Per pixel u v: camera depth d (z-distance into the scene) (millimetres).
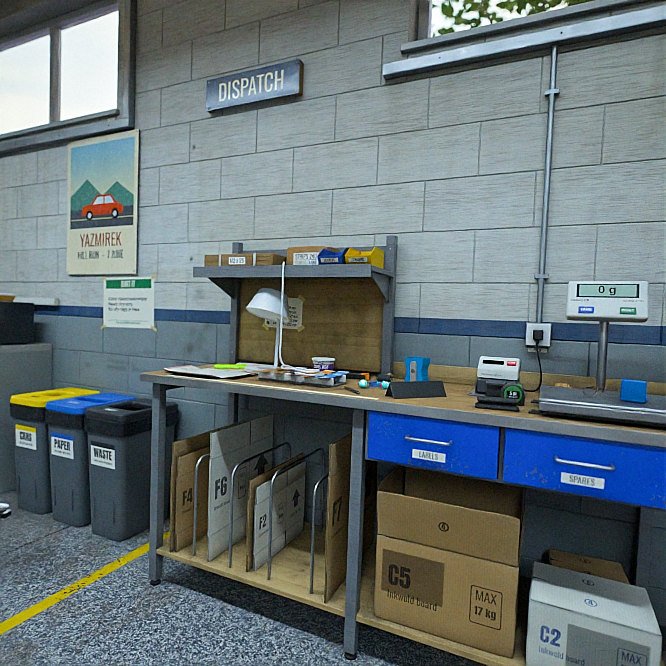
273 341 2296
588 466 1192
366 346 2087
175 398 2645
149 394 2728
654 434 1158
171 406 2527
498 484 1706
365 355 2090
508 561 1371
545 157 1784
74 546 2249
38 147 3104
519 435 1299
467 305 1939
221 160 2465
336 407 2209
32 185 3141
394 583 1521
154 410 1925
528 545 1861
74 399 2575
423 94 1995
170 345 2648
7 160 3251
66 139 2937
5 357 2822
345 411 2189
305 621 1760
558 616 1308
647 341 1673
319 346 2188
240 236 2422
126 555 2184
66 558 2139
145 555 2191
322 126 2204
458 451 1372
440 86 1964
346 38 2141
